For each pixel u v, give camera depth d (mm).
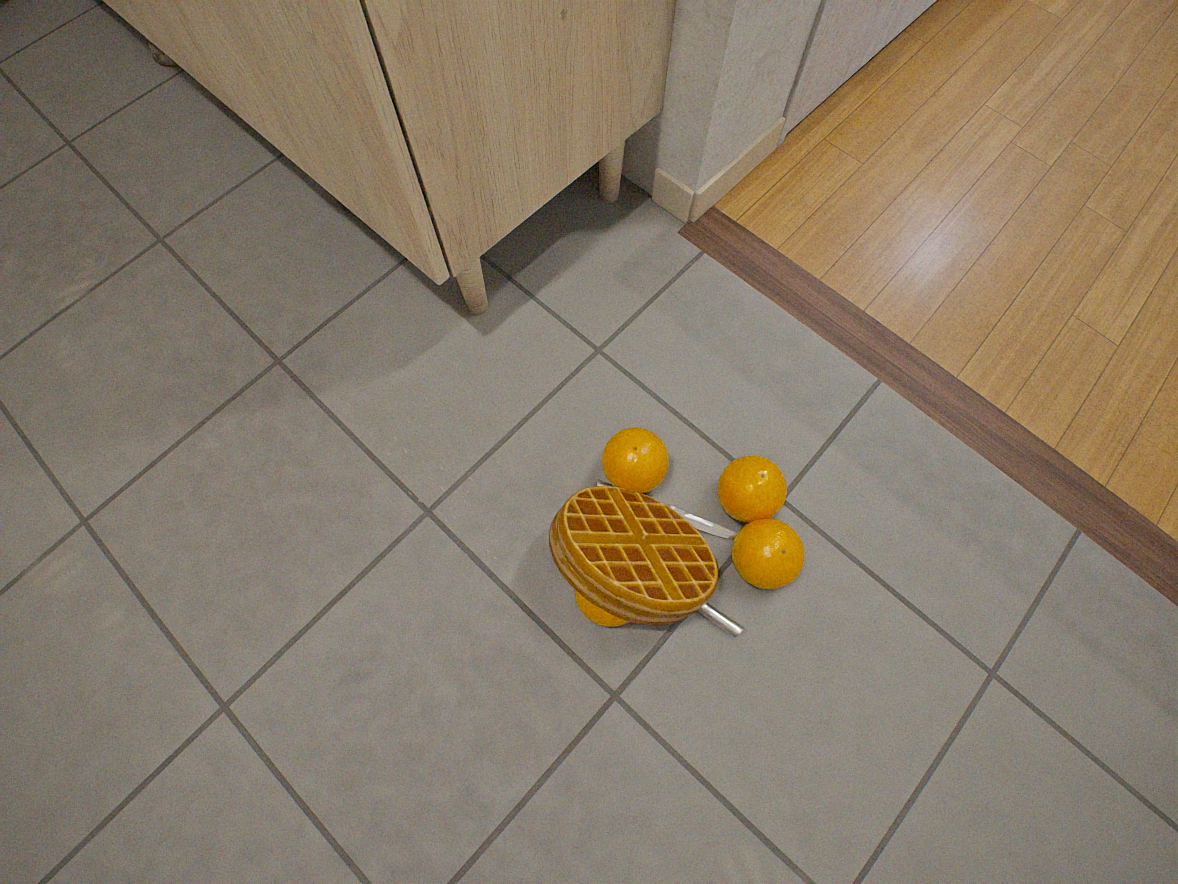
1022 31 1074
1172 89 1028
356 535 719
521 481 746
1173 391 802
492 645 676
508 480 746
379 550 713
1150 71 1044
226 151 941
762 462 685
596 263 865
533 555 713
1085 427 780
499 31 494
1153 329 838
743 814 616
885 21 948
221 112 973
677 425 775
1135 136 981
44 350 807
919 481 751
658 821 613
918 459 762
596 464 755
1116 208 920
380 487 741
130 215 893
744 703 656
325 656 669
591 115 667
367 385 791
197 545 712
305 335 818
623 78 665
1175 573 707
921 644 679
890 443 769
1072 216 912
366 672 663
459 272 675
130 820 605
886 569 710
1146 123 993
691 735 644
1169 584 702
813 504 739
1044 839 607
